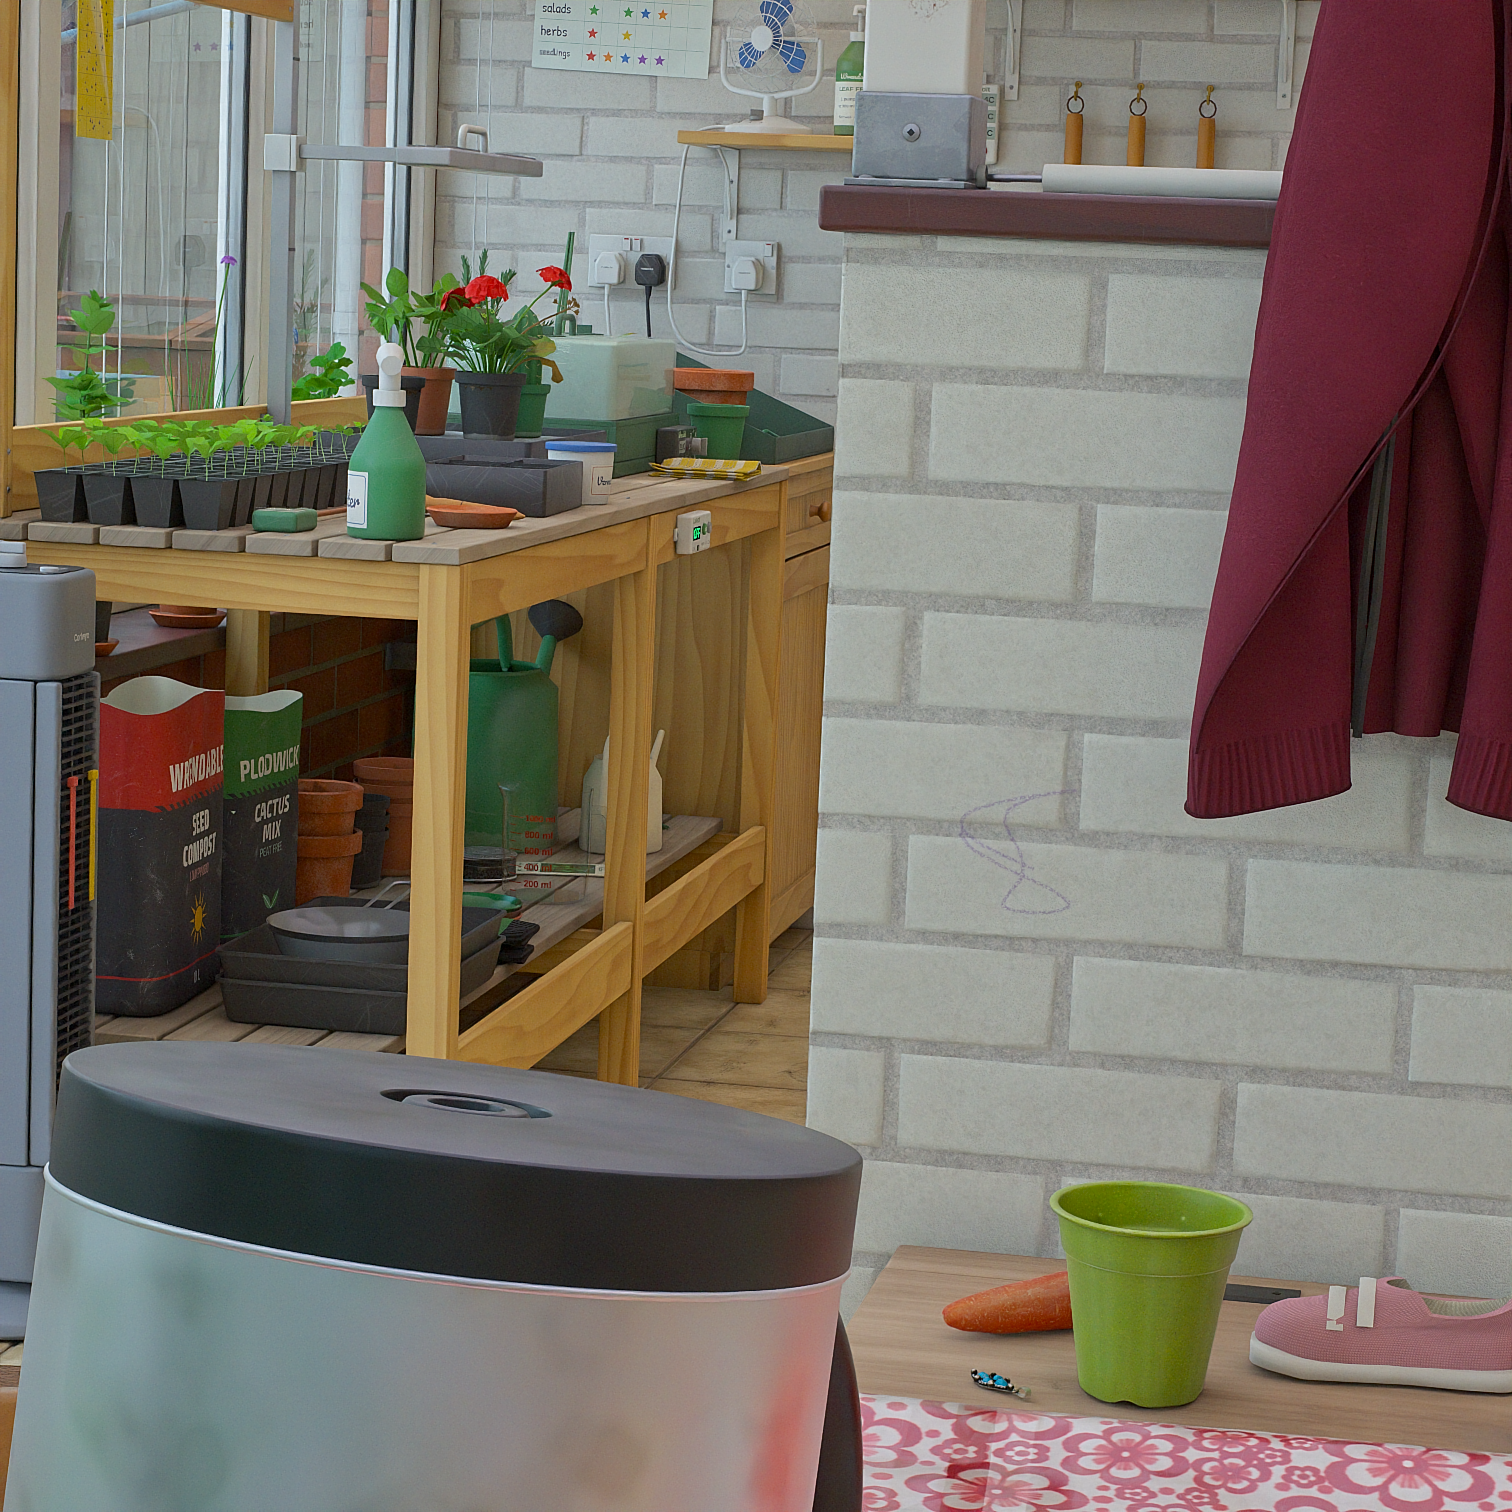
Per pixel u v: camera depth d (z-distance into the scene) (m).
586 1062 5.038
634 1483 0.545
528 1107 0.608
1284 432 2.207
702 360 6.032
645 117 6.003
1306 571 2.263
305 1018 3.899
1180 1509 1.043
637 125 6.005
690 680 5.515
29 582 3.599
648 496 4.626
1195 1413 2.117
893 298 2.400
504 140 6.051
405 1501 0.534
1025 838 2.430
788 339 5.999
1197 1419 2.106
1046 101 5.871
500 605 3.890
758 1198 0.554
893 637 2.428
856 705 2.441
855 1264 2.489
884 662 2.431
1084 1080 2.440
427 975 3.776
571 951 4.647
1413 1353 2.177
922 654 2.428
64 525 3.789
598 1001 4.455
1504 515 2.243
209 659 4.742
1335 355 2.191
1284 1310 2.195
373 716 5.463
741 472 5.038
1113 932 2.424
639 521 4.502
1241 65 5.805
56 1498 0.558
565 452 4.405
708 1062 5.070
